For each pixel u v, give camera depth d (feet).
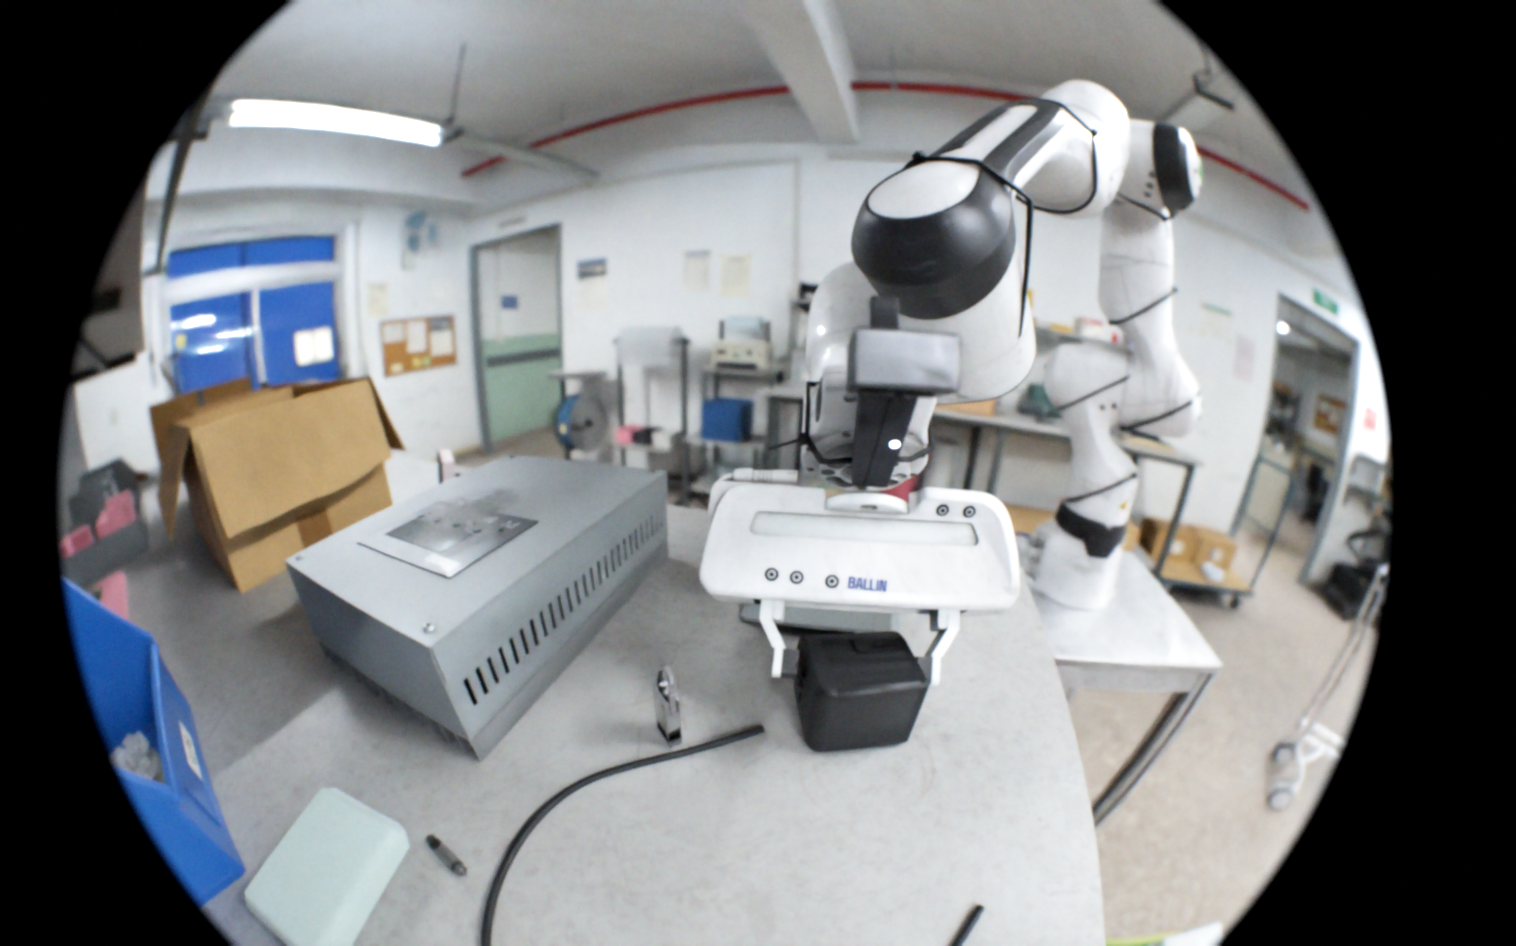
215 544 1.096
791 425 10.084
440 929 0.395
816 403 0.900
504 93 6.997
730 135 8.079
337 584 0.739
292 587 1.179
